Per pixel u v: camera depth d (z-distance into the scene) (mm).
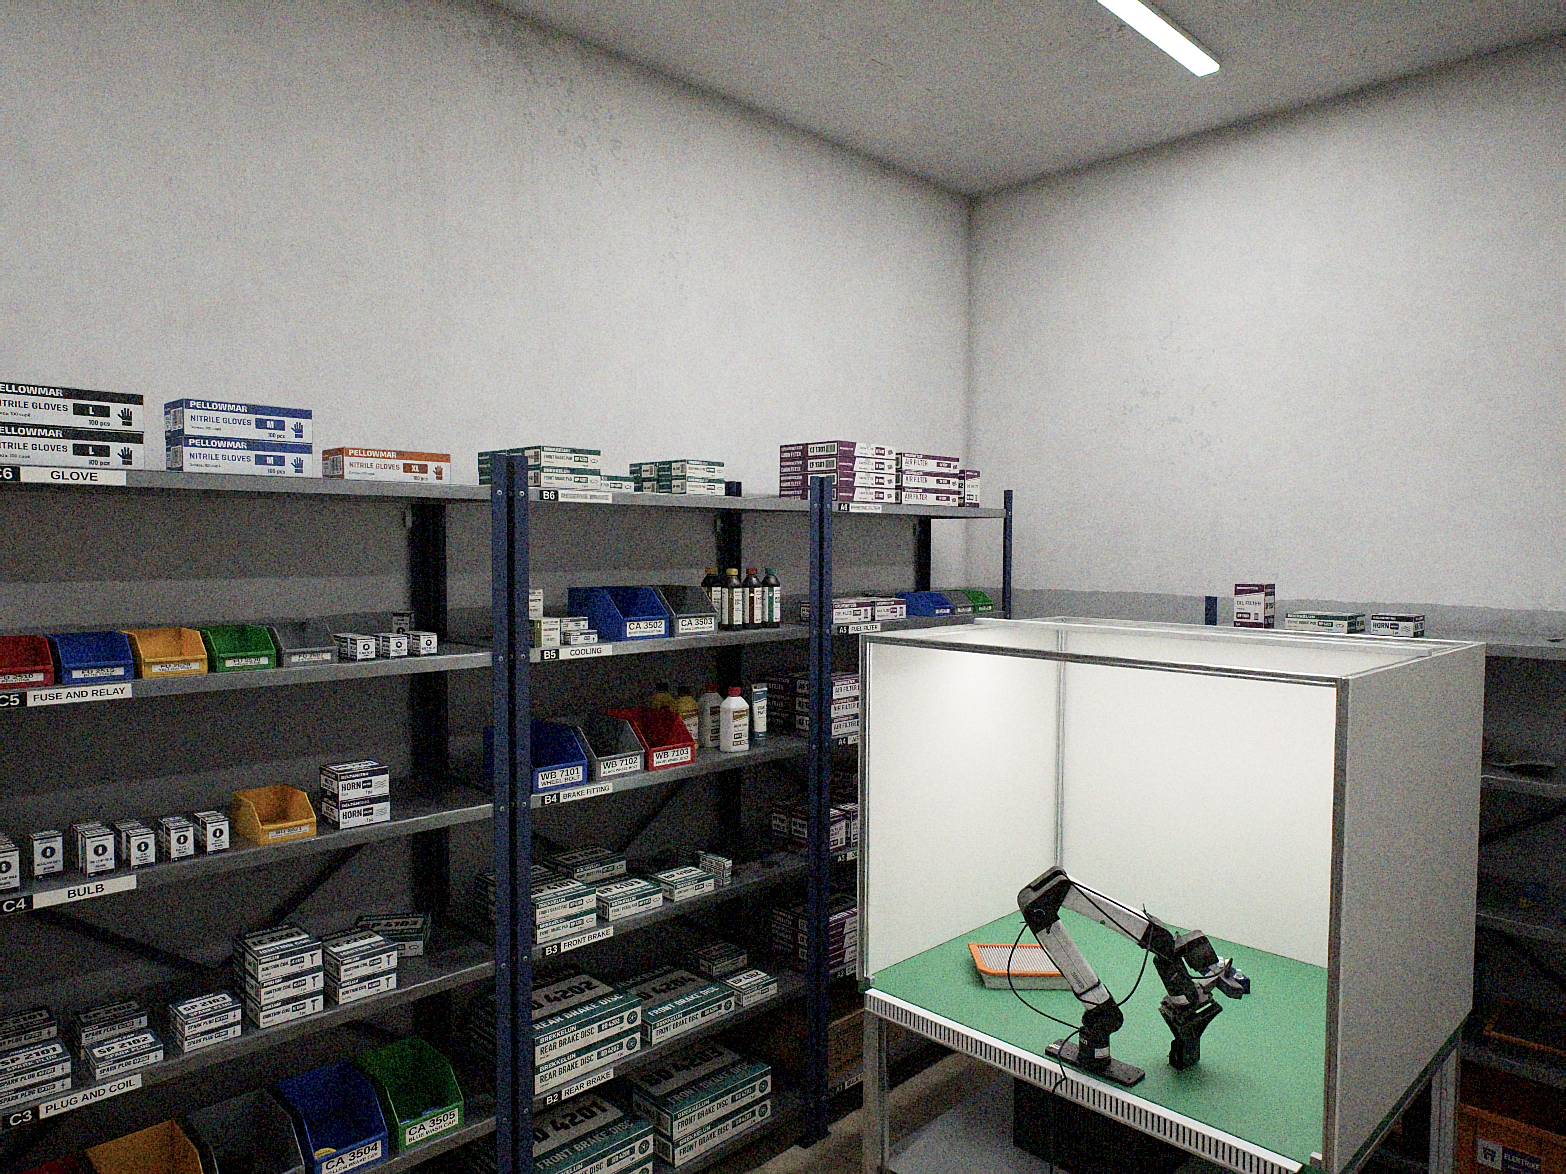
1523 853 2938
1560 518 2854
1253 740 2803
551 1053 2468
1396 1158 2822
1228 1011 2437
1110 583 3808
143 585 2181
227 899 2320
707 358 3246
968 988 2555
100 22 2090
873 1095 2585
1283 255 3347
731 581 2870
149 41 2151
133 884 1829
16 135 2001
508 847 2349
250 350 2310
